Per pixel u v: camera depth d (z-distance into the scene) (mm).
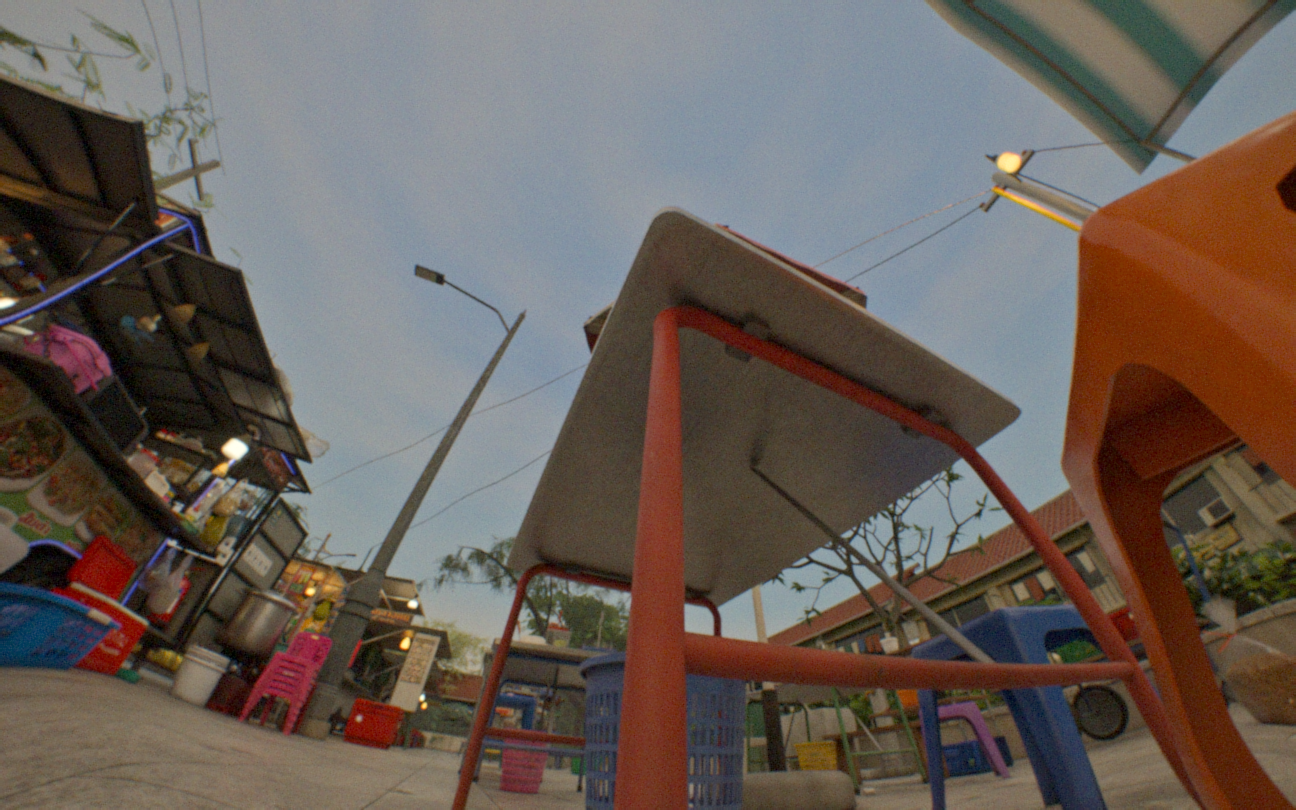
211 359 2078
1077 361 194
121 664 1358
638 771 103
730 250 364
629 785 101
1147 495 230
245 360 2068
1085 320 171
